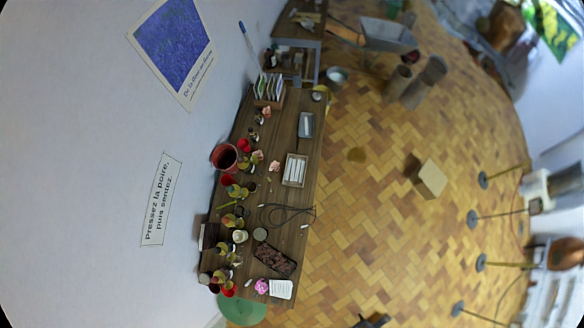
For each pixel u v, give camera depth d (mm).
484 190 1821
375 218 1825
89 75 251
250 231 1032
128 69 384
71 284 169
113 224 396
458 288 1413
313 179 1125
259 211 1070
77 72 209
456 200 1818
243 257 980
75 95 224
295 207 1073
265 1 1284
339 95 2347
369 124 2194
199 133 899
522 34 1199
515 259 1327
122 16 275
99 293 266
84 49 204
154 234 606
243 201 1092
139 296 454
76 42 169
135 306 414
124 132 432
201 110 875
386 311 1453
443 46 2876
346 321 1452
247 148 1131
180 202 799
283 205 1074
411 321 1359
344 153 2078
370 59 2597
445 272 1526
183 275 809
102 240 340
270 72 1614
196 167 918
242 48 1159
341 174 2000
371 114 2242
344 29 2893
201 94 842
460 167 1960
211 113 980
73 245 222
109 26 249
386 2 3225
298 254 982
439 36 3023
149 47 433
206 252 987
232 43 1004
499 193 1774
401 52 2161
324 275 1652
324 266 1685
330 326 1441
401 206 1850
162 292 609
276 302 881
